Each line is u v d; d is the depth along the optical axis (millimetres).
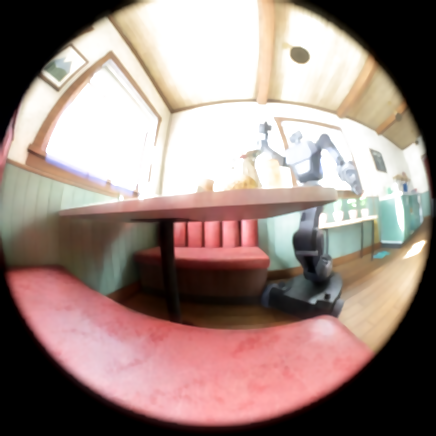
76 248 503
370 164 1150
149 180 1405
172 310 522
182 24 363
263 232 1397
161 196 259
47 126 204
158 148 1603
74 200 523
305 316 462
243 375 71
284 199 218
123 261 921
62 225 421
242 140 1599
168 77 1188
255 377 63
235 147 1599
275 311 698
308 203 231
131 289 918
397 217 569
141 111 1211
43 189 286
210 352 129
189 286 961
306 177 766
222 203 236
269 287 797
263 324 583
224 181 288
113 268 792
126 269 935
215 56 910
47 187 314
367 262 794
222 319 696
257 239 1266
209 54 876
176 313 527
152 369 71
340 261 1125
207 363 102
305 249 612
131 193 1104
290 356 86
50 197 340
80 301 168
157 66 953
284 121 1544
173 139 1788
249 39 594
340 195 1250
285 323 536
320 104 1377
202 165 1636
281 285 729
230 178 280
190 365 95
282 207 280
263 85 1242
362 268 748
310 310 451
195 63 1012
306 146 701
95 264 630
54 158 318
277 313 667
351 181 303
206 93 1582
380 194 1012
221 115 1719
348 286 617
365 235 1071
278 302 662
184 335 174
